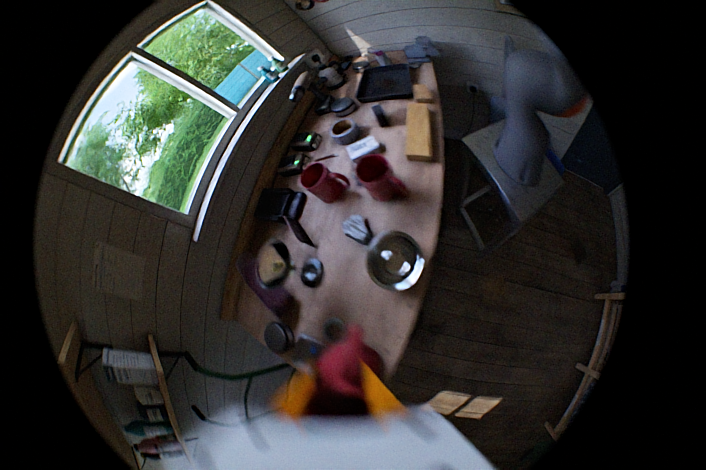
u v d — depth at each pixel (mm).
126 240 291
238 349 722
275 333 505
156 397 230
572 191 452
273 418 55
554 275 567
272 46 466
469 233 1068
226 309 641
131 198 287
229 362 675
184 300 498
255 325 614
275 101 626
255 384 822
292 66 541
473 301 957
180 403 396
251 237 700
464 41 311
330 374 155
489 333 822
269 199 680
